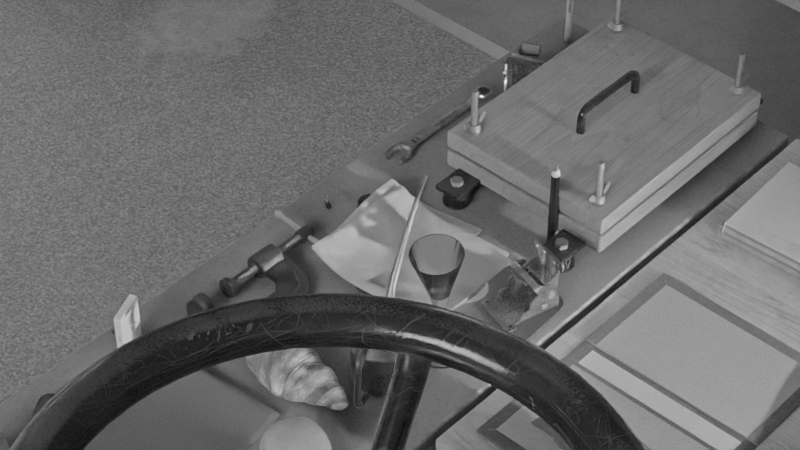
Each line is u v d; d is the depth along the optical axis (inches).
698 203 88.31
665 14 148.70
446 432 78.33
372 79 142.79
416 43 145.94
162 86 142.26
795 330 82.42
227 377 80.52
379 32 146.94
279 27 147.42
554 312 83.08
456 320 47.99
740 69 88.73
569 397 46.19
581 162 86.18
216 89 141.98
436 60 144.44
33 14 148.82
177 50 145.39
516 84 90.19
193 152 136.85
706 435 78.08
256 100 141.04
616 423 45.59
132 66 144.00
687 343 81.74
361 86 142.20
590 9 149.12
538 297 82.19
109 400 46.42
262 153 136.76
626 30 93.23
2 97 141.42
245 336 48.00
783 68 143.90
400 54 144.96
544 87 90.03
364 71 143.48
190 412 79.07
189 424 78.60
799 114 139.98
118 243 130.07
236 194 133.63
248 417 78.72
